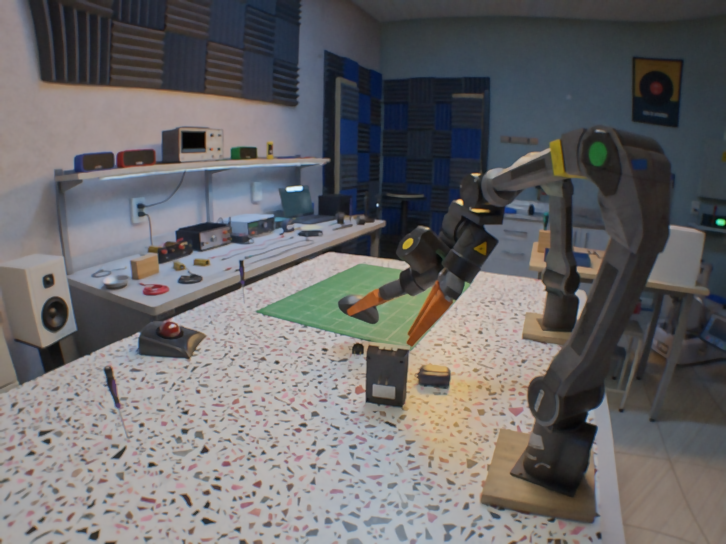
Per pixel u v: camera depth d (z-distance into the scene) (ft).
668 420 5.614
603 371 1.363
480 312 3.630
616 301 1.162
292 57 8.384
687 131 9.304
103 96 4.674
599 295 1.219
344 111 10.239
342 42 10.430
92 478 1.446
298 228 7.567
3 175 3.637
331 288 4.202
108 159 4.408
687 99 9.075
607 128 1.058
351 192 11.179
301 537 1.323
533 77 10.961
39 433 1.660
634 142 1.048
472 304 3.831
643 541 3.525
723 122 8.805
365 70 11.781
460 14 11.117
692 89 8.946
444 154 12.697
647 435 5.325
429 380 2.409
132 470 1.549
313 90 9.583
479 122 11.628
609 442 1.798
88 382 2.206
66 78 4.020
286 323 3.324
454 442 1.903
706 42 8.523
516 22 10.655
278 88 8.244
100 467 1.522
